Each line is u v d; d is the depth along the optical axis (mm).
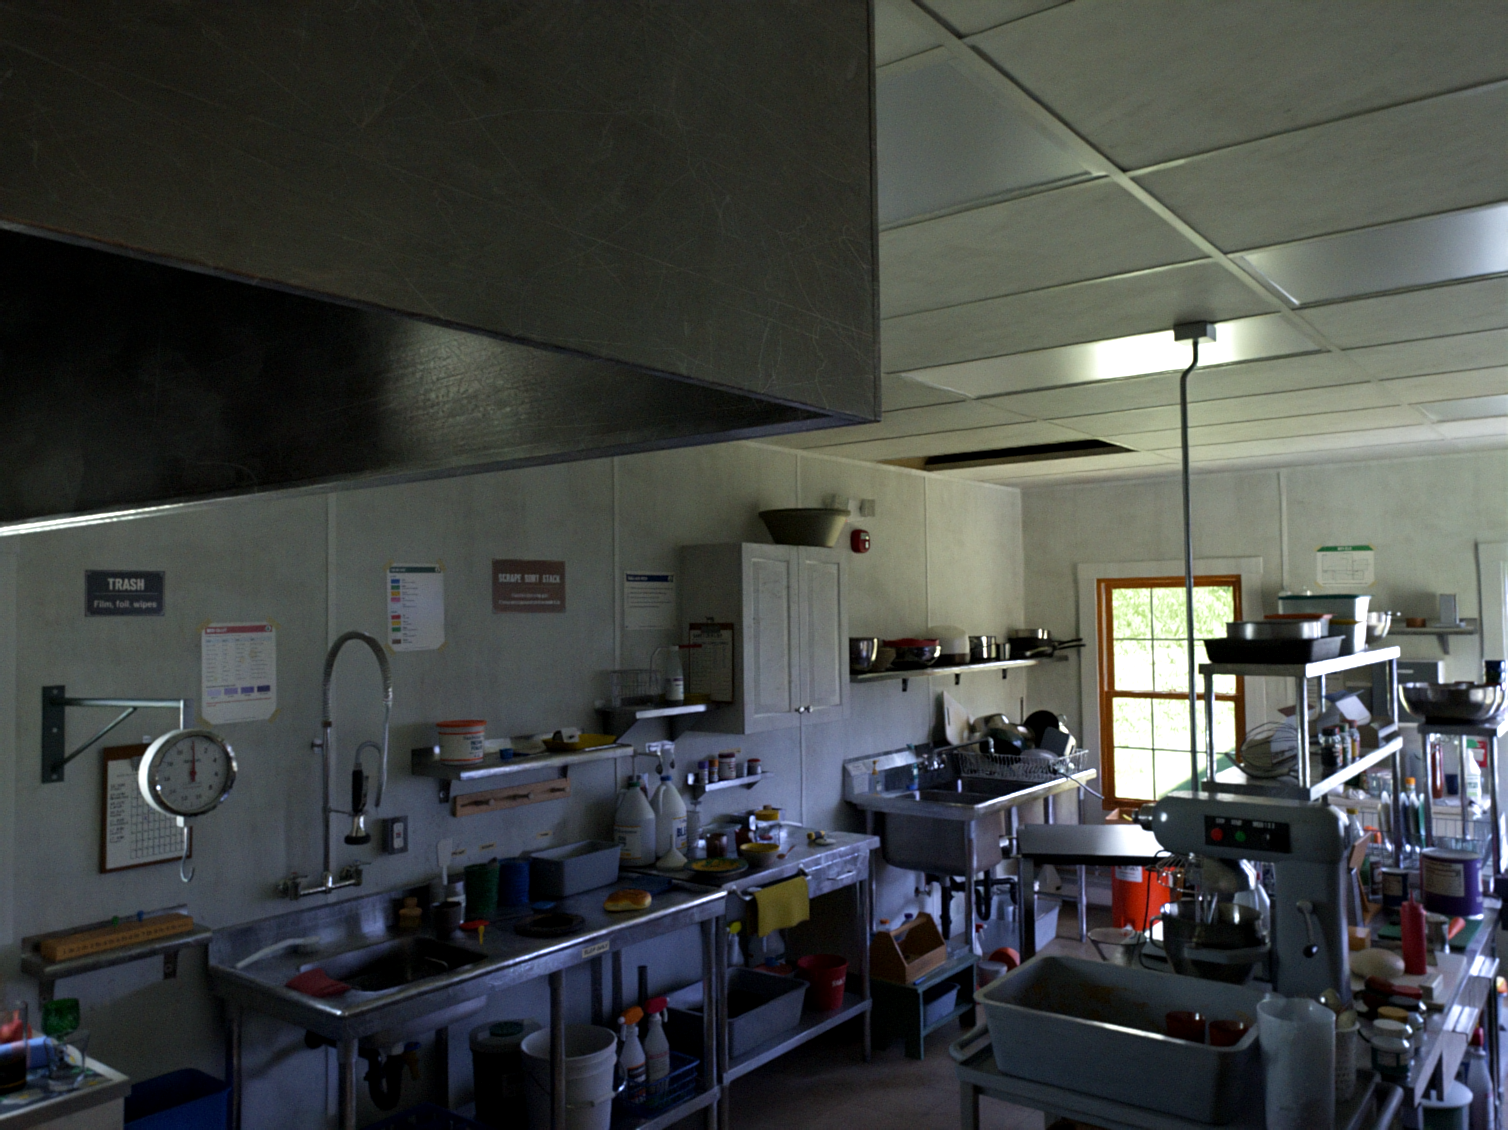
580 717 4298
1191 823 2678
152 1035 3042
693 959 4751
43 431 1775
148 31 450
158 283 1561
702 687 4667
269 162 488
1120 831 5074
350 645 3547
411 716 3712
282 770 3357
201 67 466
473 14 578
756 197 760
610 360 649
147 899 3044
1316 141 1914
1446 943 3128
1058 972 2614
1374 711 5957
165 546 3114
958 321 3079
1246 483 6568
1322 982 2513
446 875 3614
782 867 4223
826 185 827
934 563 6482
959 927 6537
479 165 578
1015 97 1724
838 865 4522
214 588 3216
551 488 4224
